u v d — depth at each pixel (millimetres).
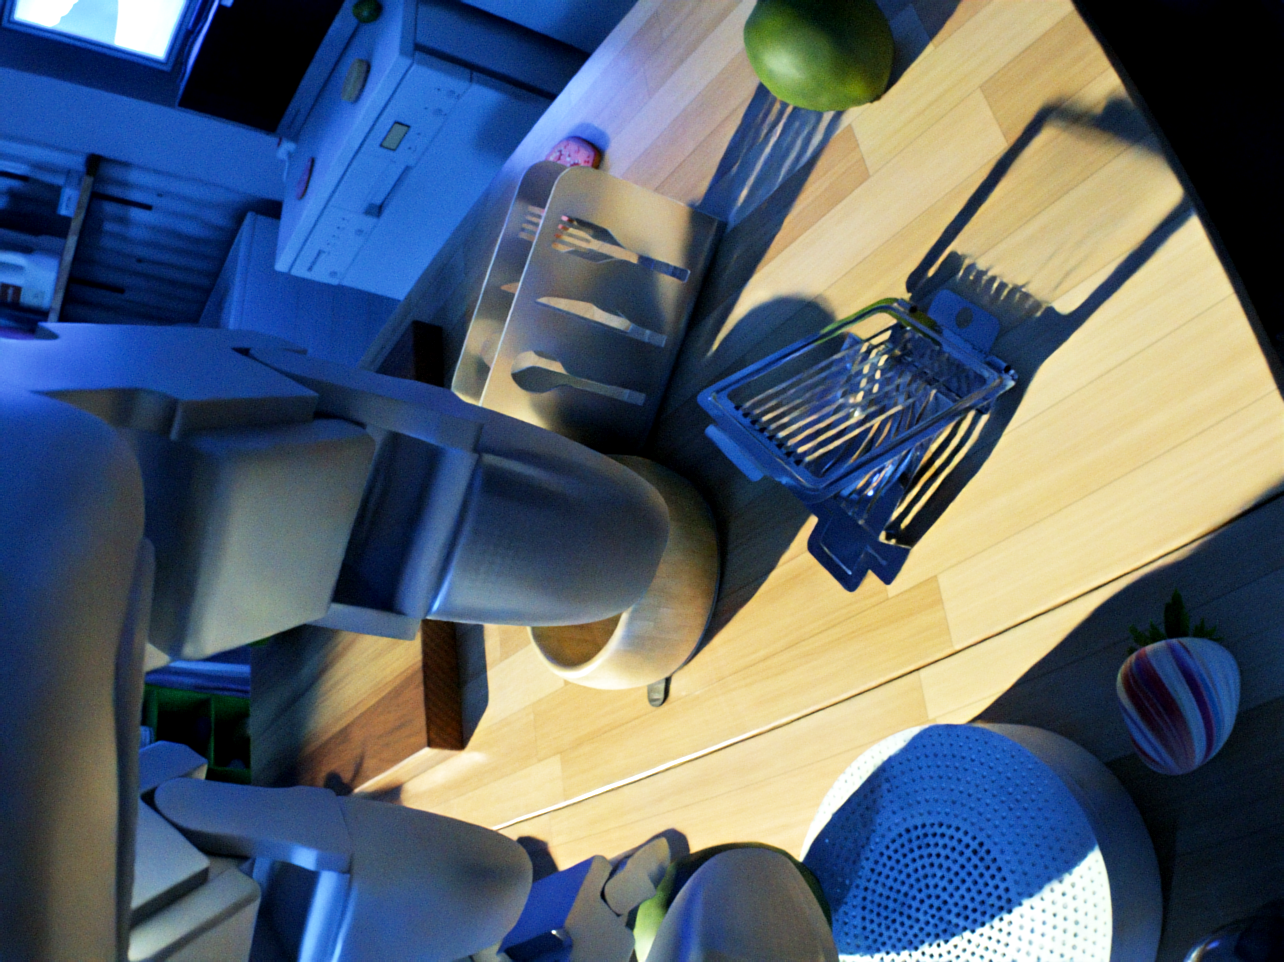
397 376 884
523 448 113
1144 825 302
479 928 133
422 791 775
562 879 281
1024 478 378
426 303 942
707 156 595
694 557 502
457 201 1813
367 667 831
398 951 126
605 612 125
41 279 2201
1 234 2268
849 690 435
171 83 2038
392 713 771
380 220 1828
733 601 510
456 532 108
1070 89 379
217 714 2269
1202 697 266
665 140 638
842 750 431
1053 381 372
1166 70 433
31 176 2312
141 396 74
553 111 790
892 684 416
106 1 1706
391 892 123
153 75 2015
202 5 1702
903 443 374
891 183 462
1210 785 289
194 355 90
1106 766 324
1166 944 287
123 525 53
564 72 1715
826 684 447
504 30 1670
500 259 550
